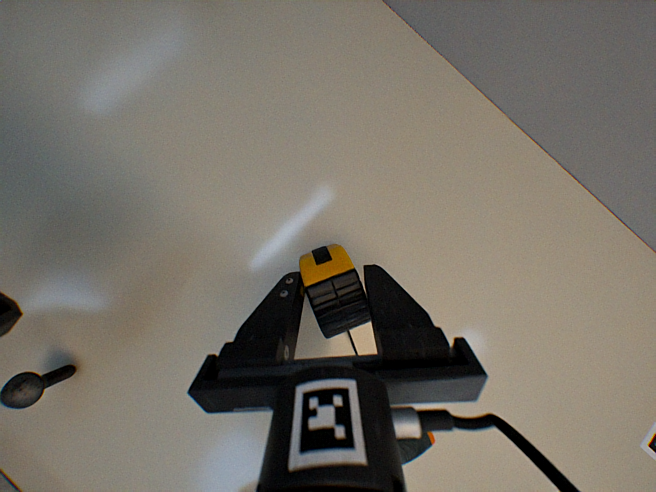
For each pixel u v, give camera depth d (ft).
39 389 0.625
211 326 0.789
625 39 0.598
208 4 0.901
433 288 0.852
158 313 0.782
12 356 0.741
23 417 0.727
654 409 0.863
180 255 0.804
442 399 0.357
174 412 0.756
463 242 0.877
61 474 0.719
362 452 0.232
